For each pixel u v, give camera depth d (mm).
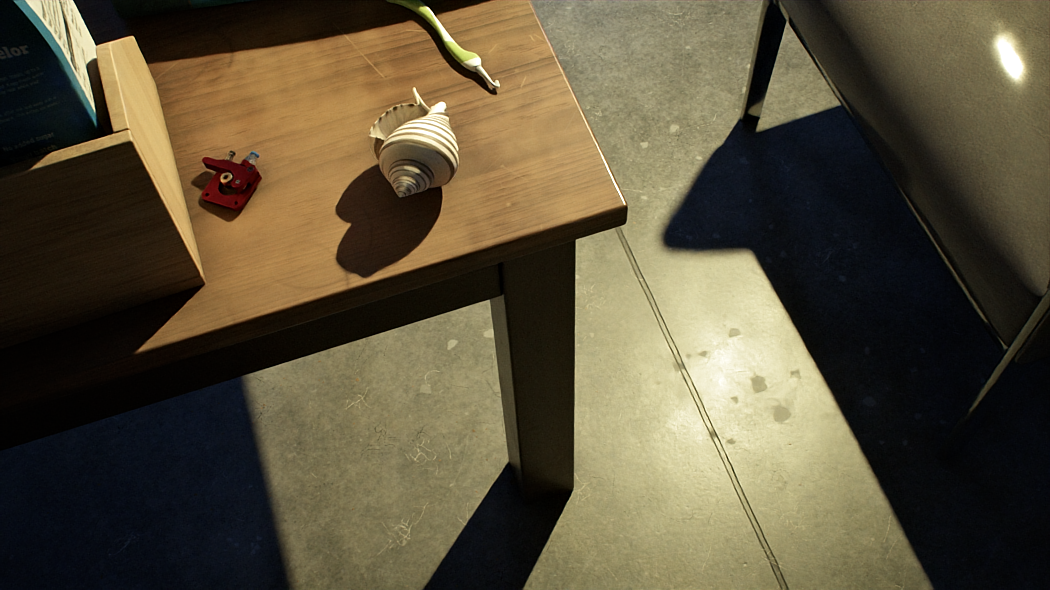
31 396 917
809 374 1674
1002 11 1377
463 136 1024
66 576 1555
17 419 1014
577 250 1804
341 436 1650
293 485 1613
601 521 1568
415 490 1602
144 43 1099
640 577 1525
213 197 992
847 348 1694
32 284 874
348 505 1594
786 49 2011
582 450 1624
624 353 1704
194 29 1107
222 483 1619
